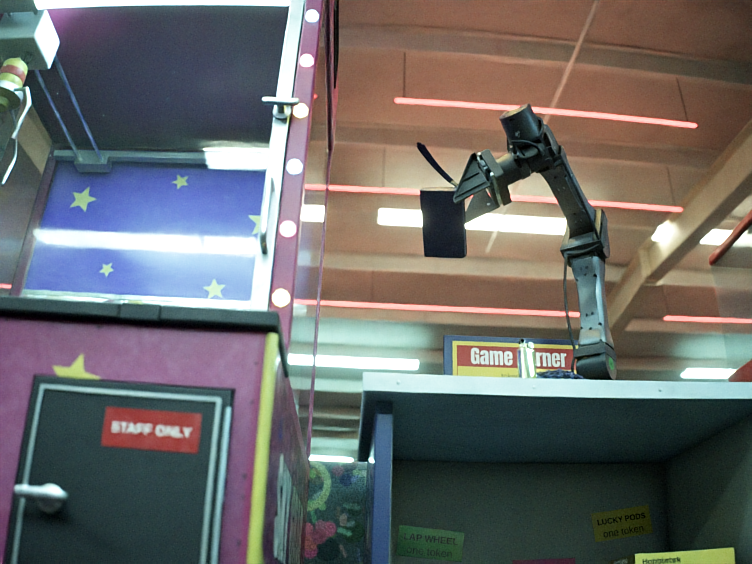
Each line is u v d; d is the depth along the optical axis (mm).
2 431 685
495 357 1575
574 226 1504
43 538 637
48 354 725
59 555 631
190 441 689
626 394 1035
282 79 1108
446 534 1371
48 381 708
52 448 677
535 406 1069
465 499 1403
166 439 688
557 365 1572
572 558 1356
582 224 1494
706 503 1231
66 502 655
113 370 721
